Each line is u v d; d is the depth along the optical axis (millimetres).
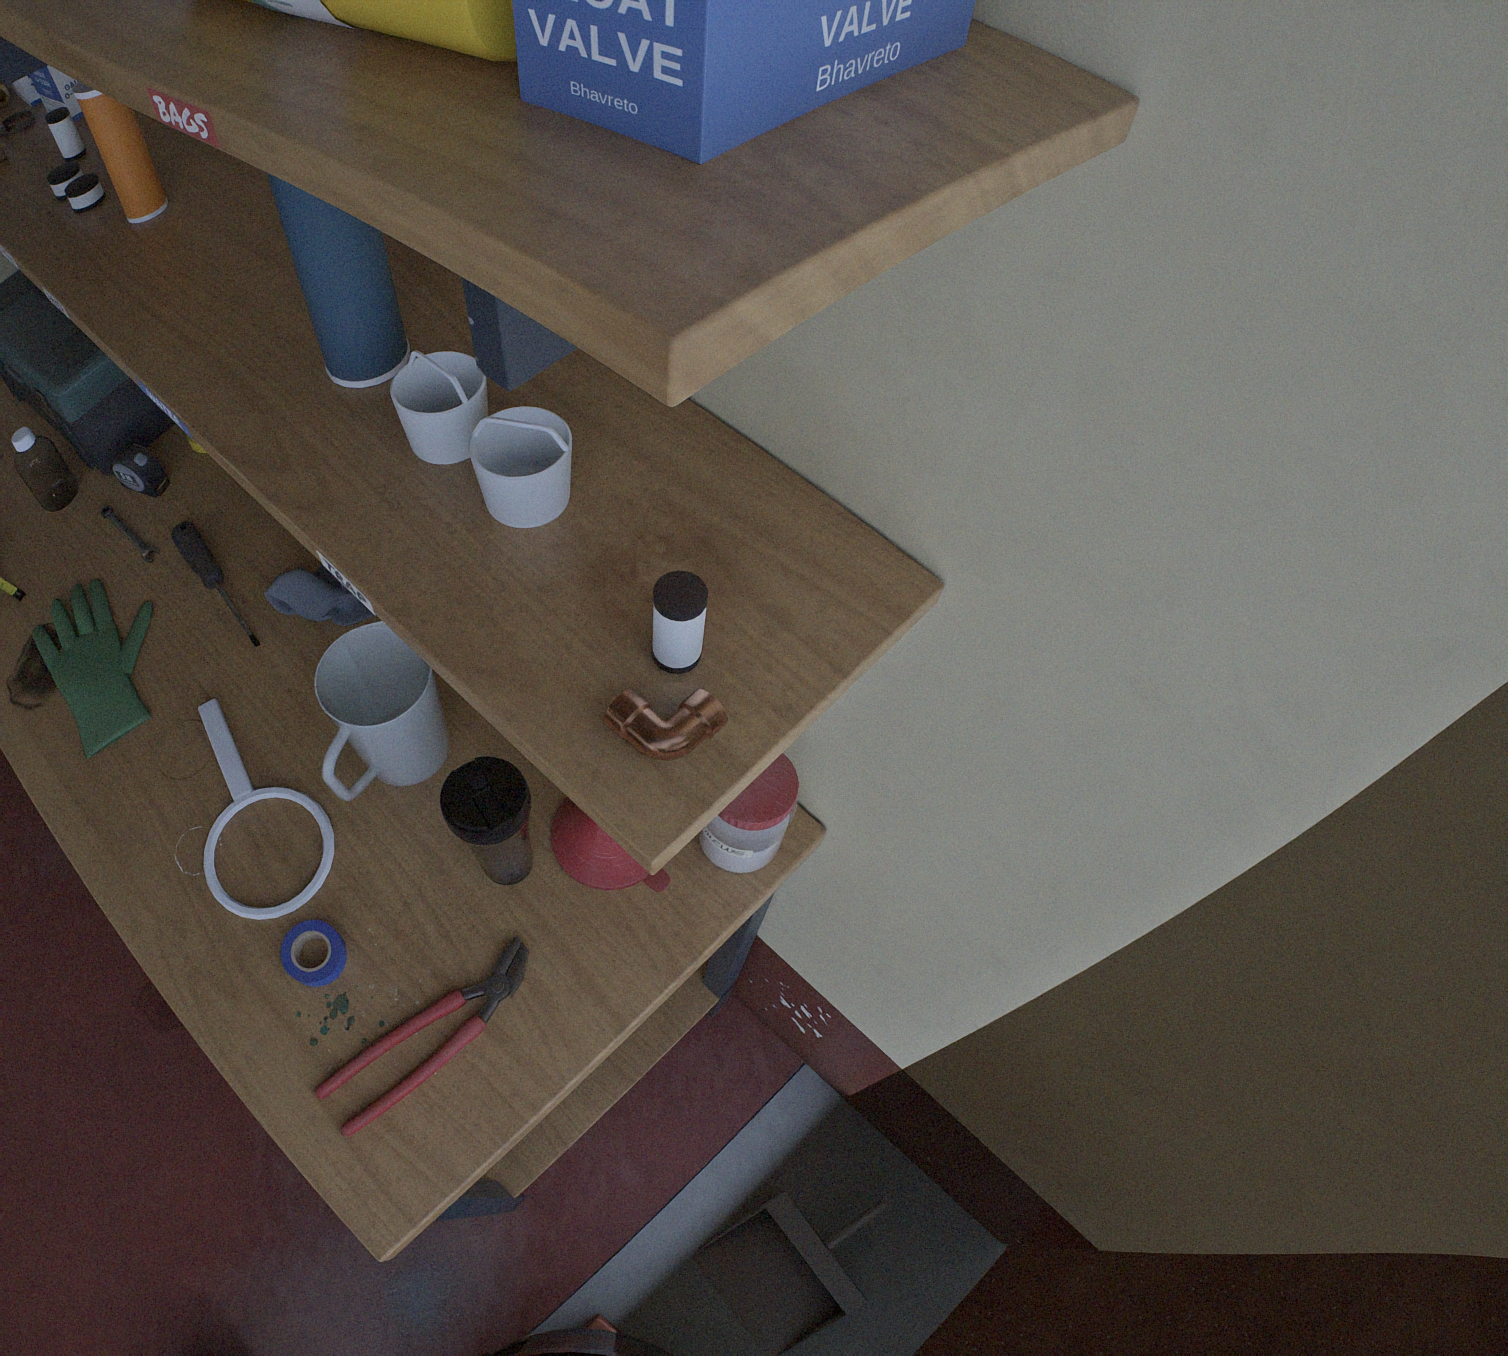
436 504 603
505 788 810
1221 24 229
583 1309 1594
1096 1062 865
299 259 540
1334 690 395
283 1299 1585
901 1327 1573
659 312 201
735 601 573
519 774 812
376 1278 1607
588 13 200
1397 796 397
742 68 205
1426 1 195
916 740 738
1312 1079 598
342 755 1002
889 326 465
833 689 551
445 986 911
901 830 860
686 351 202
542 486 559
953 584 579
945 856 830
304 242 523
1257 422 338
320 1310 1580
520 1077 879
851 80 242
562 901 943
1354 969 497
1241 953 586
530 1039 892
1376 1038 512
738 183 223
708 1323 1584
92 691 1017
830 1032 1493
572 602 573
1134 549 447
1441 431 267
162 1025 1778
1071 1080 936
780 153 230
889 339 472
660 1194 1671
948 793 755
